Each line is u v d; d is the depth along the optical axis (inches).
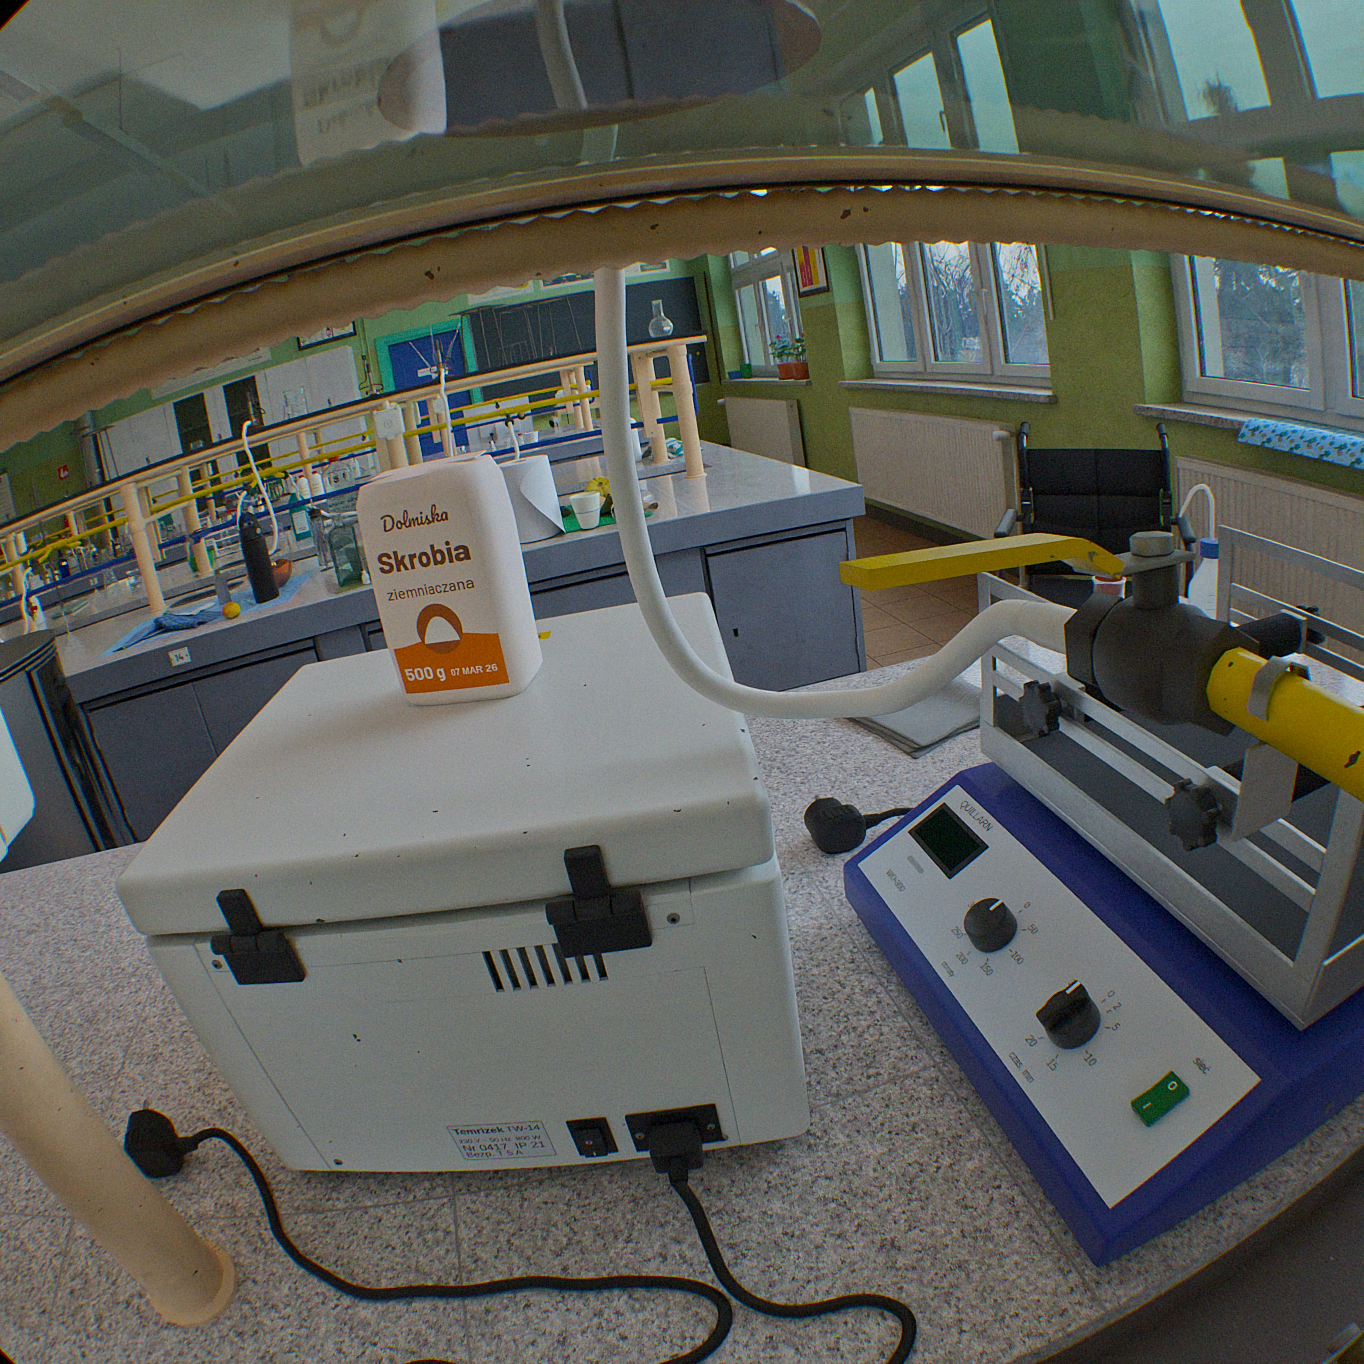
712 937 14.53
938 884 21.30
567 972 15.34
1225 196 10.41
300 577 92.76
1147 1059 13.90
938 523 192.44
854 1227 14.83
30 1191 15.03
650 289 322.01
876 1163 16.32
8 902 30.46
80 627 107.74
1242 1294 13.12
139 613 97.10
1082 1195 12.61
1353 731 5.33
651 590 14.57
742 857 14.01
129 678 74.72
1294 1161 12.90
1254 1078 11.99
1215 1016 13.59
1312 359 85.25
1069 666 8.96
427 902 13.92
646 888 14.45
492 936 14.24
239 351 8.63
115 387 8.18
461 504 17.50
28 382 7.86
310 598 80.23
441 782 15.74
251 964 13.94
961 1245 13.84
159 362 8.24
